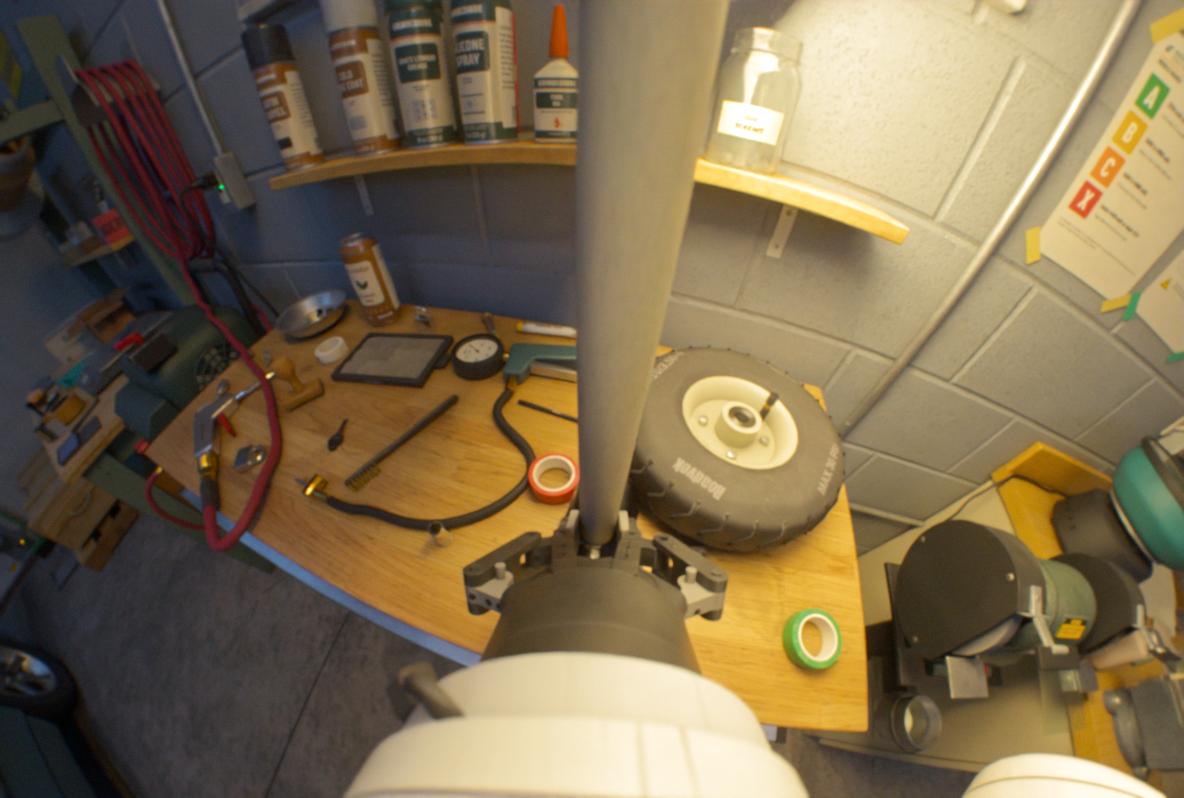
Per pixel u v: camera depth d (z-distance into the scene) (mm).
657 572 185
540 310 535
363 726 787
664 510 286
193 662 752
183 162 310
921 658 348
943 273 298
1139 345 201
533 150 262
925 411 461
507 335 496
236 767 596
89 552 762
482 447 364
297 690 806
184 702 657
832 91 207
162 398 387
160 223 423
